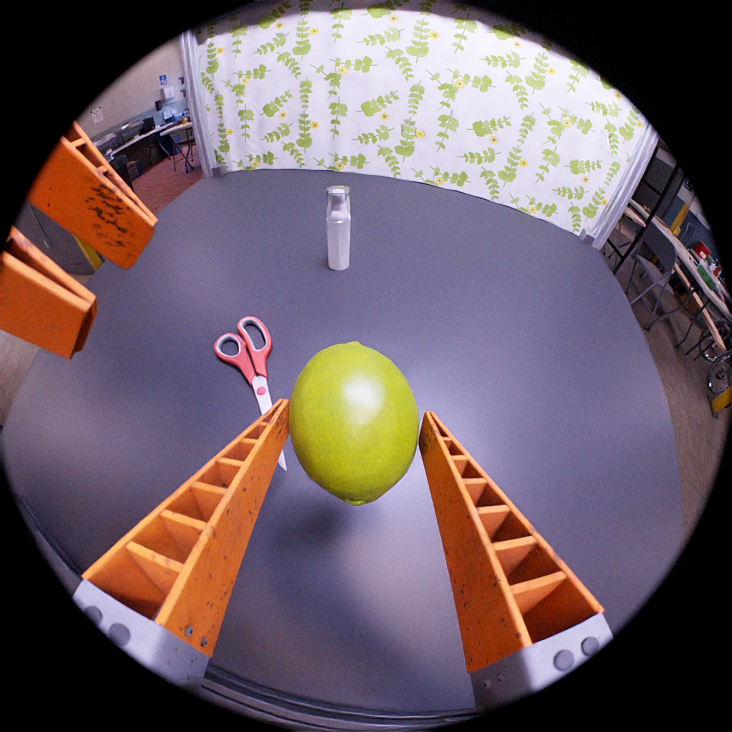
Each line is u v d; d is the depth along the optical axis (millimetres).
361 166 668
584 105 309
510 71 326
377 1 232
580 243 601
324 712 104
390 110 509
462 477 83
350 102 505
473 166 589
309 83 462
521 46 252
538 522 232
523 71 311
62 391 273
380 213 543
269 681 129
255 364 313
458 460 81
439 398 313
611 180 437
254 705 93
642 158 306
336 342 349
